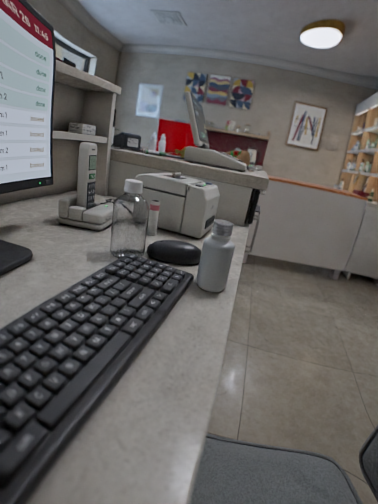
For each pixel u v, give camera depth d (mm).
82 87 807
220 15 2864
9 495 142
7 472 144
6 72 380
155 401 228
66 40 3242
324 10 2515
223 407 1108
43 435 160
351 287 2612
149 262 445
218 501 376
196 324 342
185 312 363
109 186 974
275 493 399
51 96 484
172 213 673
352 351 1608
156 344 296
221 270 415
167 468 172
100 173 946
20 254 409
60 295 312
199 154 927
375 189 3048
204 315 364
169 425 208
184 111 4525
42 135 487
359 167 3576
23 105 421
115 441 185
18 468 147
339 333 1789
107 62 4208
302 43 3140
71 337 254
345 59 3304
